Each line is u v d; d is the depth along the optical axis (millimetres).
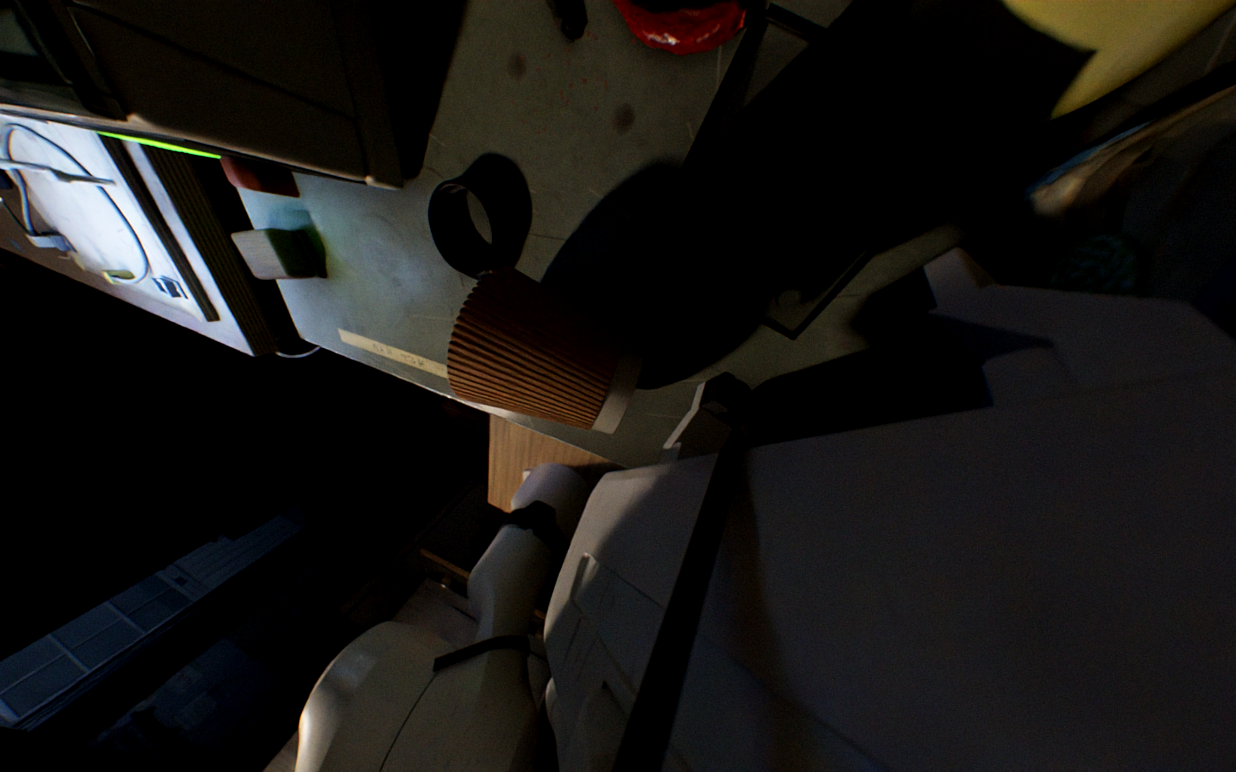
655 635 56
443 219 208
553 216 190
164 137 127
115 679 2661
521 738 249
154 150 259
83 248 358
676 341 202
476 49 162
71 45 94
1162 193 69
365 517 2994
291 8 134
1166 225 70
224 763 2560
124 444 1689
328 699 252
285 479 3267
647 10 127
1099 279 81
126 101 106
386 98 181
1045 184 108
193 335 1769
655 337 206
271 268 267
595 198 177
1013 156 118
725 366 199
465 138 186
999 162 120
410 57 175
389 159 192
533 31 150
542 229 197
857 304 159
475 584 352
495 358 146
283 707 2883
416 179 210
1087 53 74
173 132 117
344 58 158
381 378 1715
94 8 96
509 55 158
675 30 126
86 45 96
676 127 149
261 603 3538
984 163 122
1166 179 69
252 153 138
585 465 505
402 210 227
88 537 2266
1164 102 102
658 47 133
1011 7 75
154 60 107
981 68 84
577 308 170
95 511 2258
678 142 152
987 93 86
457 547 1543
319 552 4145
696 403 110
